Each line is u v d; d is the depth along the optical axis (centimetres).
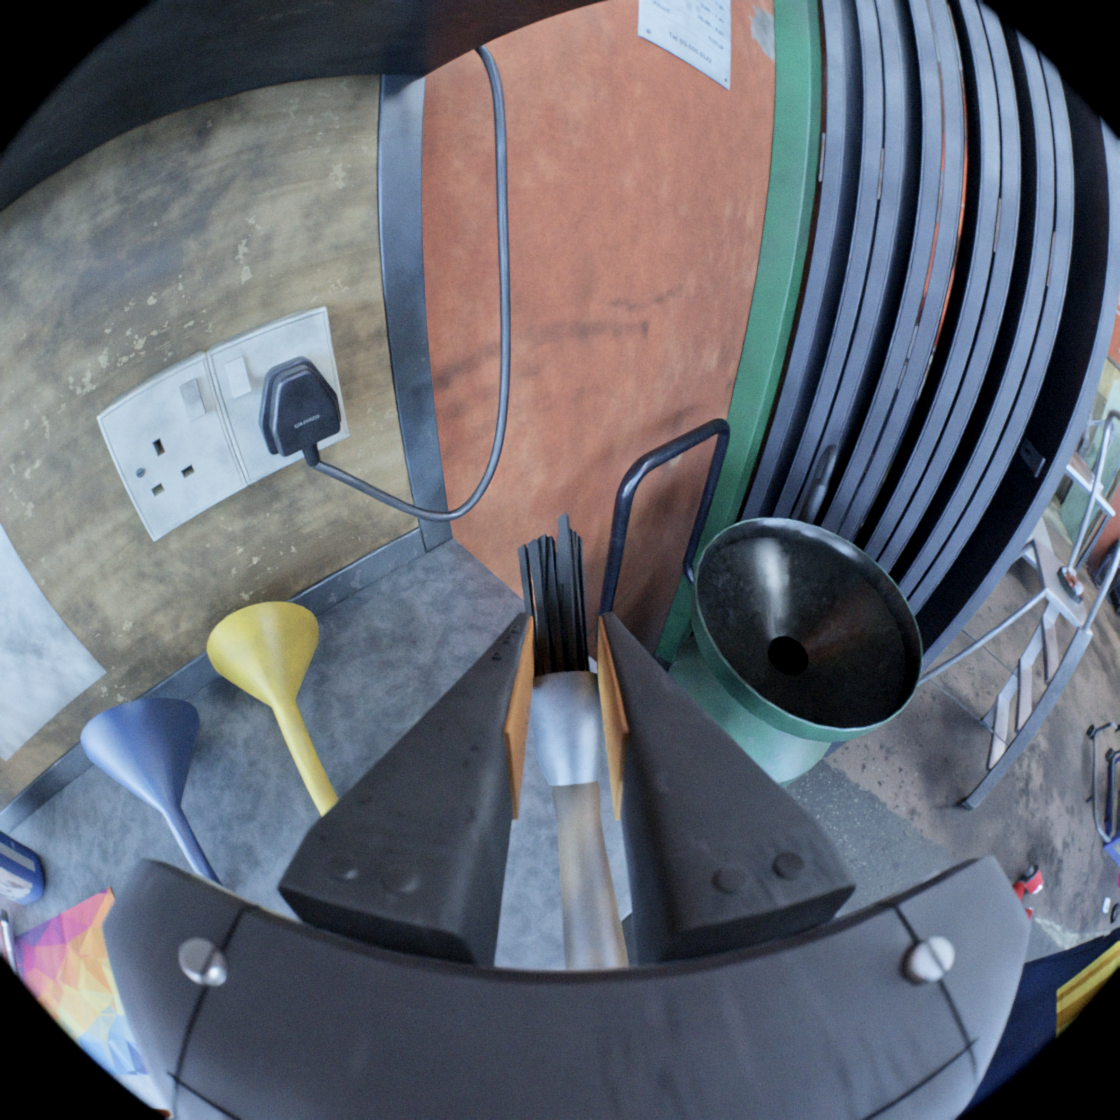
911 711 116.9
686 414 69.7
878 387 59.5
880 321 55.9
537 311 37.7
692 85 27.6
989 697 114.9
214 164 9.8
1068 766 74.1
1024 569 179.1
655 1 15.0
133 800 17.1
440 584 37.0
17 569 9.7
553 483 54.3
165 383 13.7
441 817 5.1
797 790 101.9
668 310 51.1
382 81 12.4
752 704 44.4
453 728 7.4
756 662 57.0
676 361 59.0
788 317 64.0
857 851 83.9
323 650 31.1
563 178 29.4
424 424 32.4
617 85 23.9
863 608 59.5
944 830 80.1
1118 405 119.4
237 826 19.2
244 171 11.6
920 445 57.7
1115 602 145.1
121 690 19.7
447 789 5.7
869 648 54.9
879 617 57.1
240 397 17.7
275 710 22.9
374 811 5.0
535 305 37.1
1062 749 82.3
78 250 6.1
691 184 39.3
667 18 17.6
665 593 112.4
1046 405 39.0
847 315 57.1
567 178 29.6
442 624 34.0
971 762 95.9
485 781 6.1
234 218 13.3
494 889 5.4
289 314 19.6
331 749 25.2
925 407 62.6
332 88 10.9
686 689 67.8
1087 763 68.3
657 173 35.2
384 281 23.2
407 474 33.9
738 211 48.3
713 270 52.7
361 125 14.3
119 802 16.3
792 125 37.1
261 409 18.5
